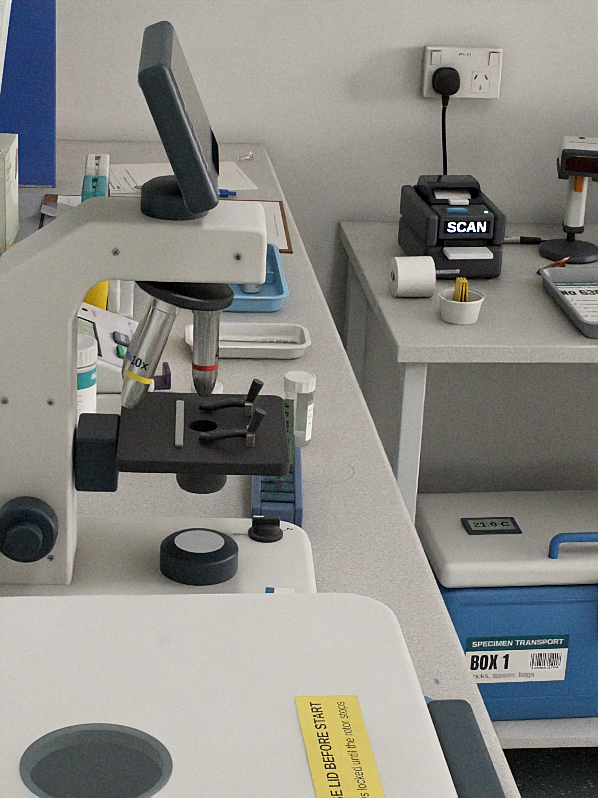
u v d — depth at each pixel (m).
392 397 3.042
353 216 2.918
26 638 0.937
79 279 1.315
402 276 2.556
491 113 2.881
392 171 2.898
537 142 2.907
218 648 0.937
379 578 1.552
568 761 2.954
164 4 2.761
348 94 2.844
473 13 2.819
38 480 1.371
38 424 1.354
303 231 2.918
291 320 2.125
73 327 1.345
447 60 2.807
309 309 2.162
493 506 2.812
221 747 0.854
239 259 1.314
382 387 3.034
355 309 2.926
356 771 0.841
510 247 2.827
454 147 2.895
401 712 0.890
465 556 2.654
